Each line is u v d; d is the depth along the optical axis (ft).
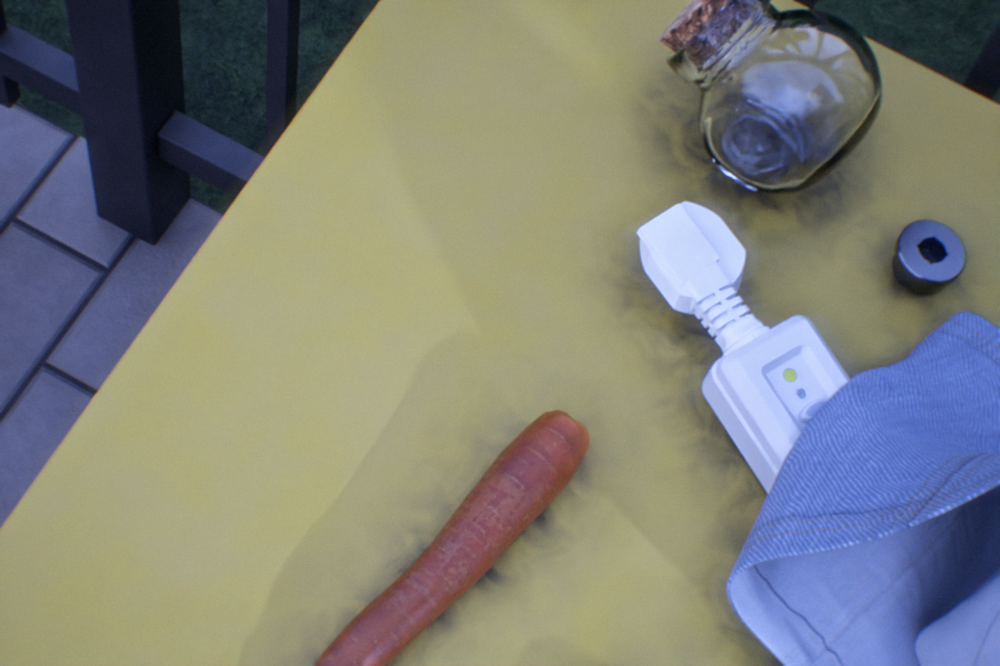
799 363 2.292
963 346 2.408
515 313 2.410
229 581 2.182
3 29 4.473
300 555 2.210
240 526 2.217
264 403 2.300
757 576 2.166
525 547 2.253
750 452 2.303
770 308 2.465
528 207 2.492
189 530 2.206
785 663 2.154
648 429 2.353
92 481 2.220
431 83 2.570
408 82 2.566
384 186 2.478
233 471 2.250
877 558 2.181
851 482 2.051
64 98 4.486
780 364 2.284
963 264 2.470
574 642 2.202
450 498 2.271
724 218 2.525
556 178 2.520
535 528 2.267
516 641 2.193
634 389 2.378
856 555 2.184
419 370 2.351
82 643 2.122
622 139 2.567
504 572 2.234
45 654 2.109
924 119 2.656
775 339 2.284
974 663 1.916
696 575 2.264
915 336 2.474
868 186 2.584
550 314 2.416
